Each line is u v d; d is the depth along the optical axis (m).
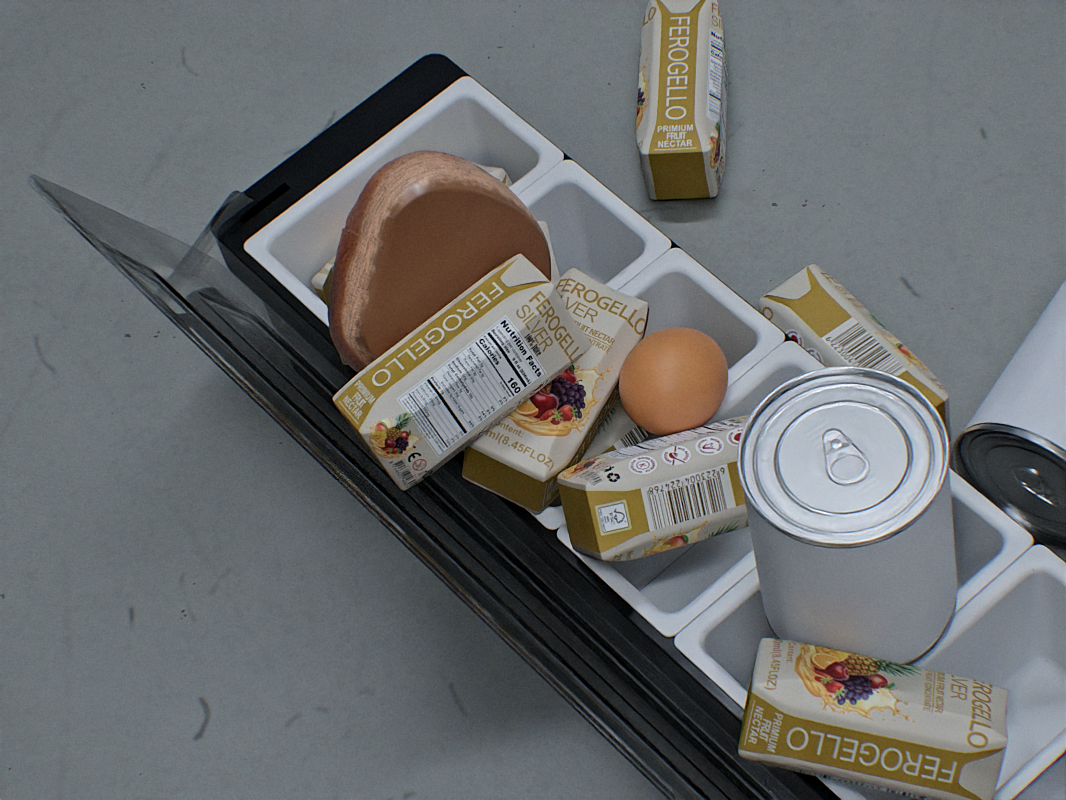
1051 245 1.432
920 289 1.429
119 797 1.338
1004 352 1.401
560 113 1.525
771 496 1.132
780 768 1.204
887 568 1.131
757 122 1.502
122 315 1.494
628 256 1.374
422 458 1.224
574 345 1.234
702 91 1.459
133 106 1.572
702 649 1.222
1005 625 1.234
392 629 1.366
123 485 1.435
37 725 1.366
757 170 1.485
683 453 1.228
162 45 1.594
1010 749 1.253
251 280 1.392
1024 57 1.500
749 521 1.157
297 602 1.382
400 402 1.212
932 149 1.476
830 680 1.149
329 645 1.367
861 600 1.147
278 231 1.381
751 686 1.151
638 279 1.333
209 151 1.547
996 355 1.401
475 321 1.218
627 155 1.503
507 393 1.227
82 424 1.459
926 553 1.141
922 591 1.160
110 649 1.383
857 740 1.143
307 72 1.567
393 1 1.587
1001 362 1.398
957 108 1.488
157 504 1.426
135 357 1.478
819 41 1.526
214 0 1.607
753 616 1.246
